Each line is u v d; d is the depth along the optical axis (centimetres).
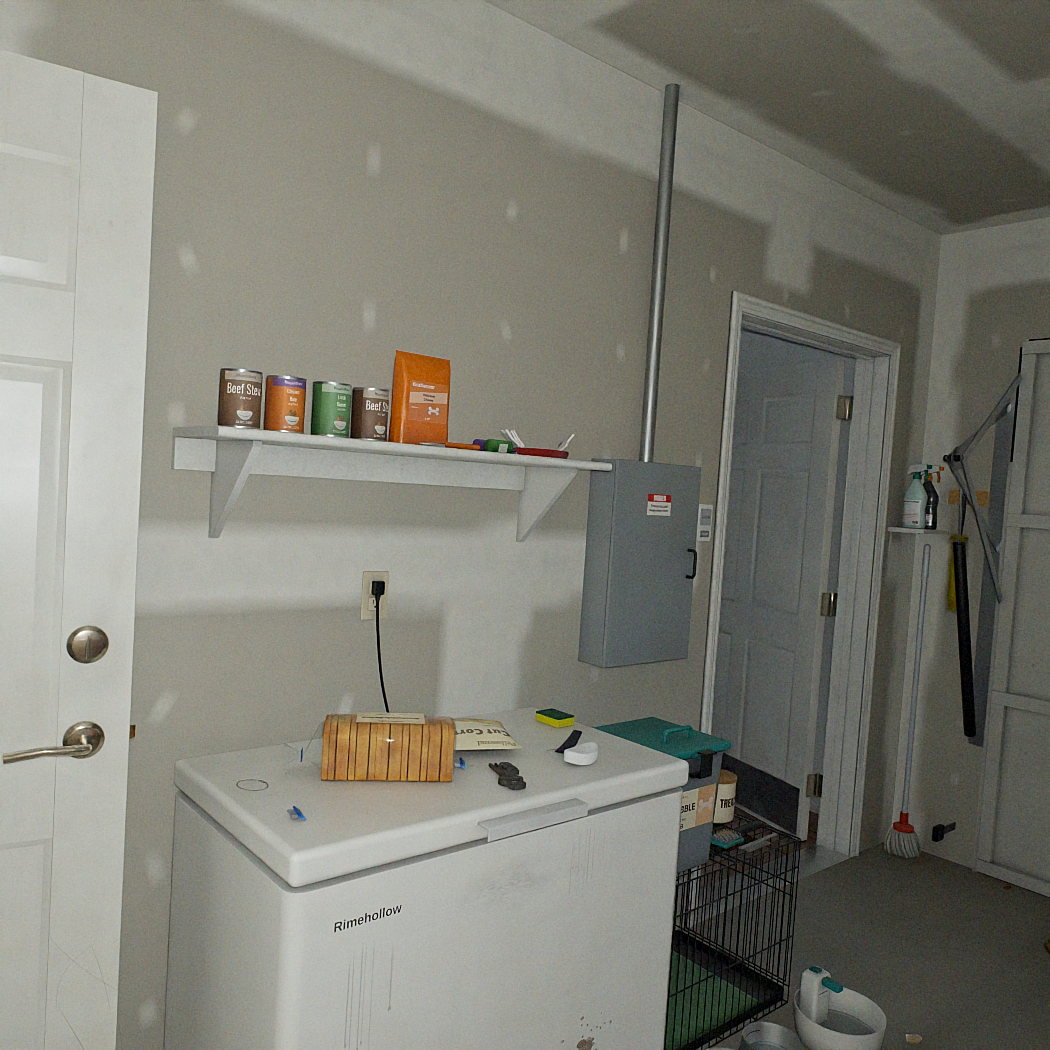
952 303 367.8
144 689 174.7
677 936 282.8
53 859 145.5
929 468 352.8
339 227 194.2
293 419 170.7
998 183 310.2
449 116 210.3
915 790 375.7
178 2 169.0
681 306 269.2
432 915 151.1
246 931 145.2
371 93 196.7
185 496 177.0
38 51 154.7
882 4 205.0
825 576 367.7
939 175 306.4
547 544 241.0
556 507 242.2
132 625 149.2
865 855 363.9
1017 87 240.2
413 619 214.6
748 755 402.8
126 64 164.0
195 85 172.2
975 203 331.5
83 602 145.1
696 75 245.3
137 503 148.3
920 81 240.4
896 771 382.2
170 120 169.7
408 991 149.1
